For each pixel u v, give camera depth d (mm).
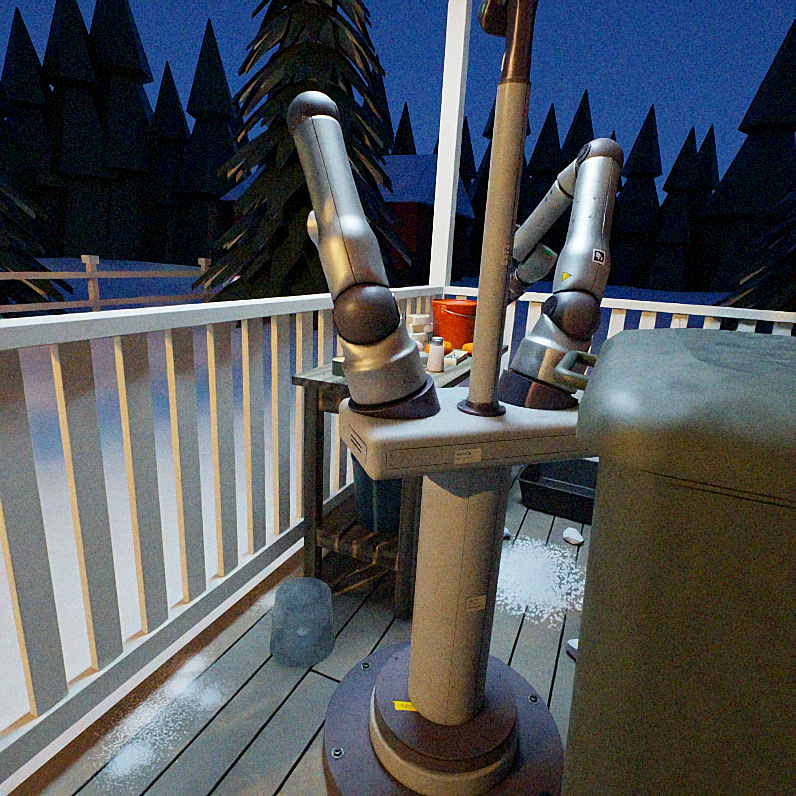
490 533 952
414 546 1506
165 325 1086
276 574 1748
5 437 854
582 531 2147
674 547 353
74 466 975
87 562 1033
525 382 962
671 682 380
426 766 1001
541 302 2524
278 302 1427
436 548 970
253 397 1432
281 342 1511
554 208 1201
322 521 1679
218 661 1368
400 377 839
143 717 1194
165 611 1252
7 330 808
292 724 1198
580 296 961
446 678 1028
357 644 1454
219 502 1377
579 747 452
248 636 1462
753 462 306
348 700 1215
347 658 1402
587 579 426
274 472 1610
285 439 1610
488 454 844
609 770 426
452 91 2445
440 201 2586
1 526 880
